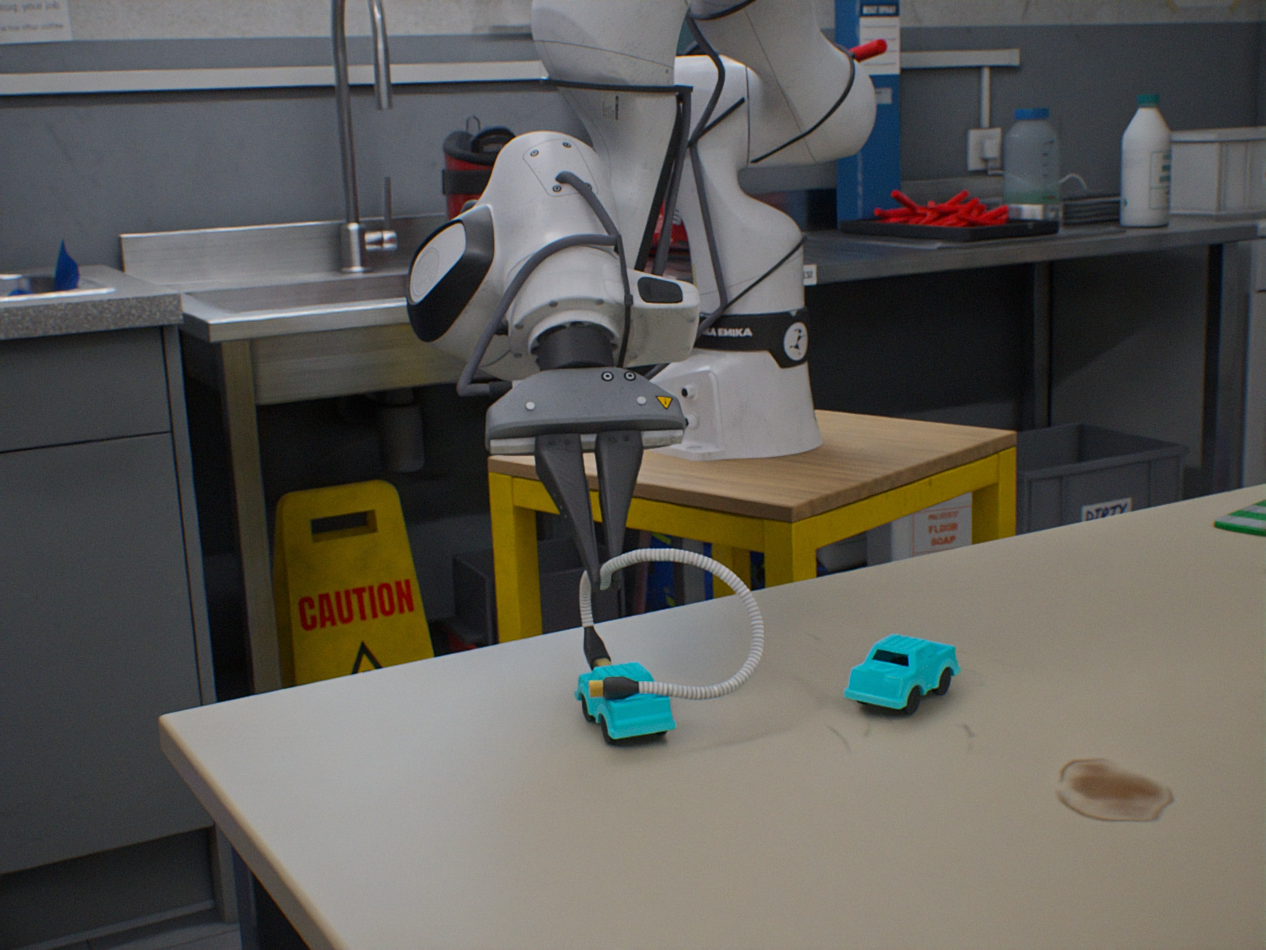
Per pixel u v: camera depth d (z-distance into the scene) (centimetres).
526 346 109.7
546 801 84.9
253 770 90.7
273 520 279.9
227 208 267.0
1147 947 67.7
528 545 165.0
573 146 114.8
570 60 116.6
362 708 99.7
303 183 272.1
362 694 102.2
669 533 148.7
